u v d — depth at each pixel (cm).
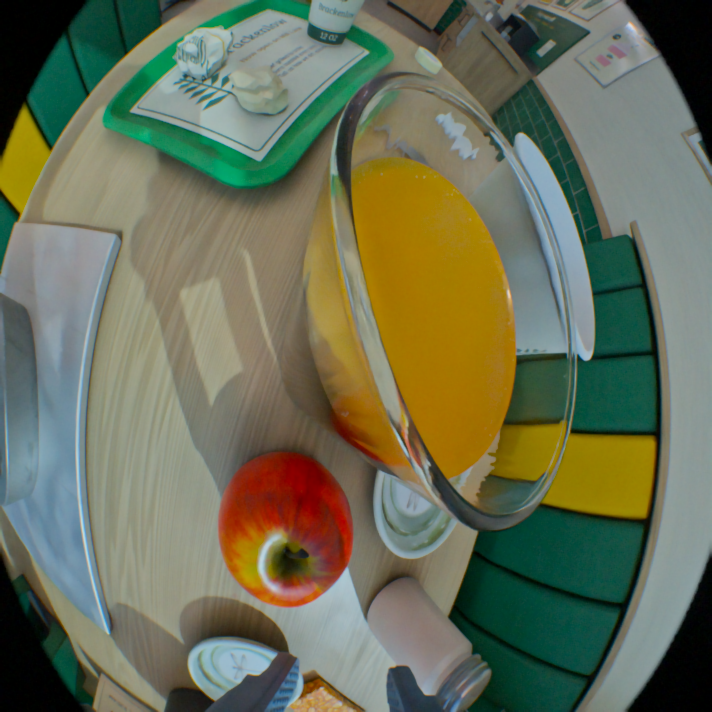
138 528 9.1
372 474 16.3
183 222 12.5
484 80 109.1
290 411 14.6
